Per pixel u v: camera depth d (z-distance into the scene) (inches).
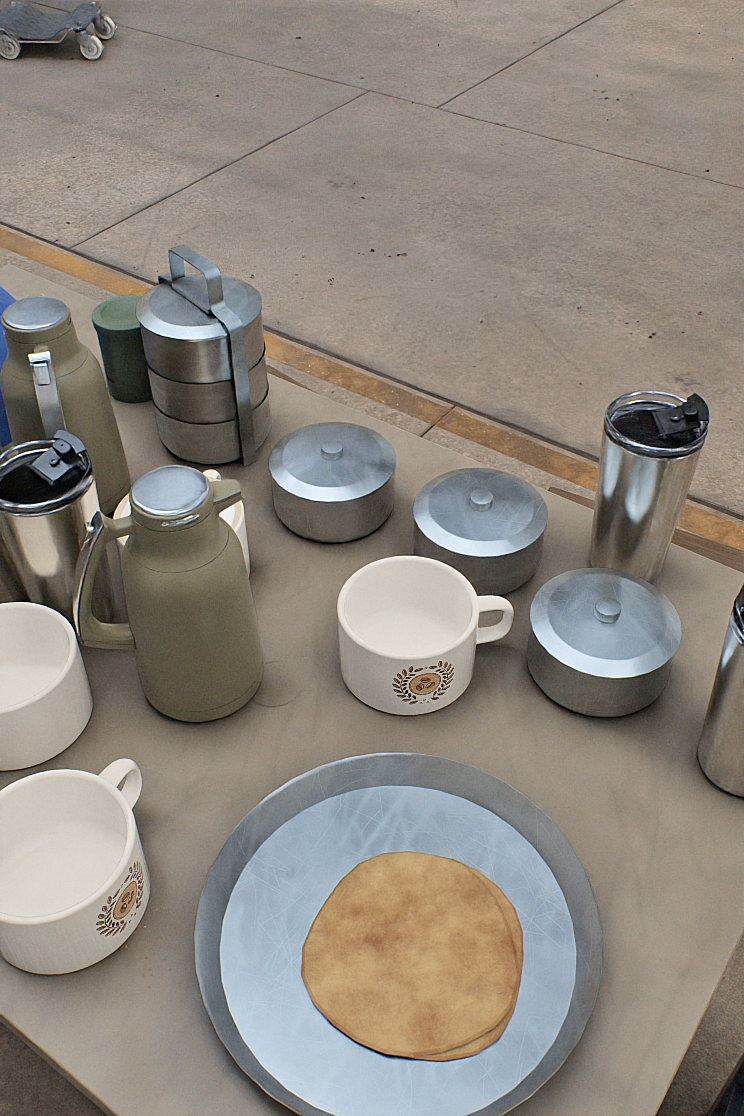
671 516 37.29
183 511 30.03
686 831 32.28
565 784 33.51
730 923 30.12
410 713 35.35
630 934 29.89
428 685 34.47
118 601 39.40
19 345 37.50
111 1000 28.57
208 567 31.27
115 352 46.70
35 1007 28.44
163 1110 26.56
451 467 45.07
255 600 39.41
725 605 39.16
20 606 35.17
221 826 32.45
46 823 31.60
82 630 32.52
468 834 32.04
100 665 37.14
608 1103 26.64
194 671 33.24
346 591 35.63
